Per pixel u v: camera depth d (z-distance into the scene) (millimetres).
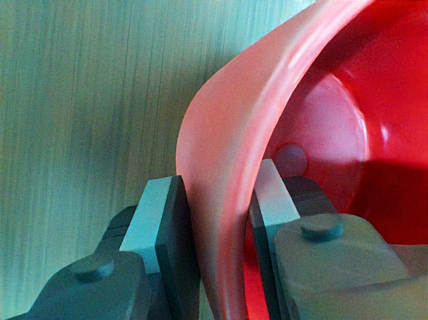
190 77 165
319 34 72
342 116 178
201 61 166
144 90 161
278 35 87
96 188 161
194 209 96
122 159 162
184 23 162
